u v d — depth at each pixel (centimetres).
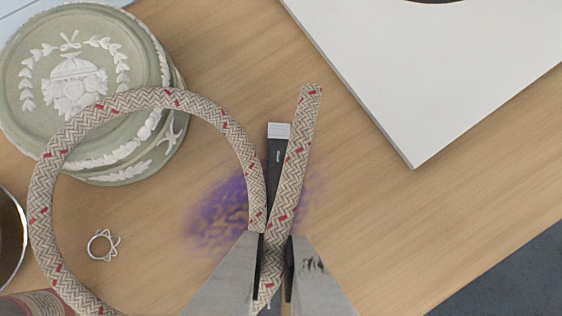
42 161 18.8
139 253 24.8
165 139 23.3
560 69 27.0
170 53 27.0
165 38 27.2
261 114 26.3
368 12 26.9
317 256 17.2
